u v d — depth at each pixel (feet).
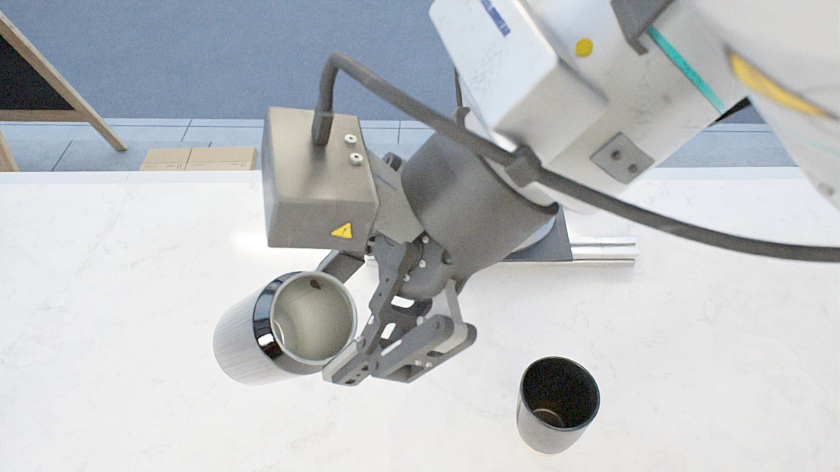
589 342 2.215
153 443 1.991
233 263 2.506
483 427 2.004
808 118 0.376
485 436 1.983
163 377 2.155
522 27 0.676
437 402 2.068
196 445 1.984
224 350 1.240
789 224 2.587
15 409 2.084
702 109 0.718
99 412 2.070
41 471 1.936
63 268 2.508
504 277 2.426
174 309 2.355
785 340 2.203
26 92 6.411
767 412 2.018
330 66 0.751
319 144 0.832
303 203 0.748
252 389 2.116
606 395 2.072
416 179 0.899
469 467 1.916
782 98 0.362
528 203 0.849
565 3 0.712
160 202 2.761
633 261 2.421
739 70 0.372
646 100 0.696
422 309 1.036
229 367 1.260
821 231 2.556
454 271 0.922
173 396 2.104
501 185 0.824
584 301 2.339
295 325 1.441
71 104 6.565
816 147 0.440
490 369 2.149
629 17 0.639
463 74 0.737
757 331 2.231
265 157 0.851
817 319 2.261
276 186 0.748
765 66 0.324
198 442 1.990
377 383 2.121
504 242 0.896
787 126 0.435
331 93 0.784
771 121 0.472
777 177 2.799
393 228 0.932
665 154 0.784
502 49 0.691
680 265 2.448
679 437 1.967
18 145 7.595
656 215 0.656
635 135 0.727
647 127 0.720
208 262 2.513
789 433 1.968
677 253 2.491
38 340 2.272
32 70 6.046
